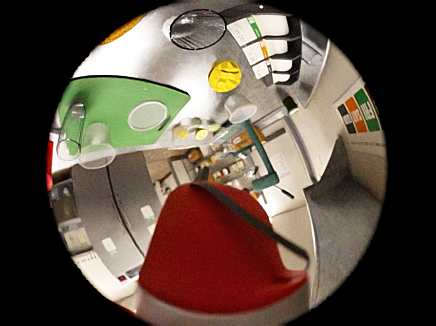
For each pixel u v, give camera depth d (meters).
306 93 0.340
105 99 0.103
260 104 0.497
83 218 0.490
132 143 0.308
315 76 0.171
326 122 0.334
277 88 0.371
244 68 0.221
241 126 0.655
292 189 2.236
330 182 0.320
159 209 1.586
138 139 0.312
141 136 0.309
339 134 0.251
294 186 2.198
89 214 0.612
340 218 0.157
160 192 5.412
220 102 0.369
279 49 0.093
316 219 0.257
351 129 0.142
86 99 0.058
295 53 0.086
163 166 3.641
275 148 2.326
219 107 0.401
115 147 0.258
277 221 2.255
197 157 3.130
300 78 0.286
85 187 0.686
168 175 4.893
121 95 0.129
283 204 2.411
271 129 2.282
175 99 0.245
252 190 2.451
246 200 0.051
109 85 0.084
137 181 1.477
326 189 0.337
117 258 0.641
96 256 0.525
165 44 0.084
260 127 1.162
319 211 0.280
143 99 0.182
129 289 0.565
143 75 0.128
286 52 0.097
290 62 0.123
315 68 0.135
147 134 0.320
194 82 0.225
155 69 0.132
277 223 2.176
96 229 0.614
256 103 0.473
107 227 0.783
